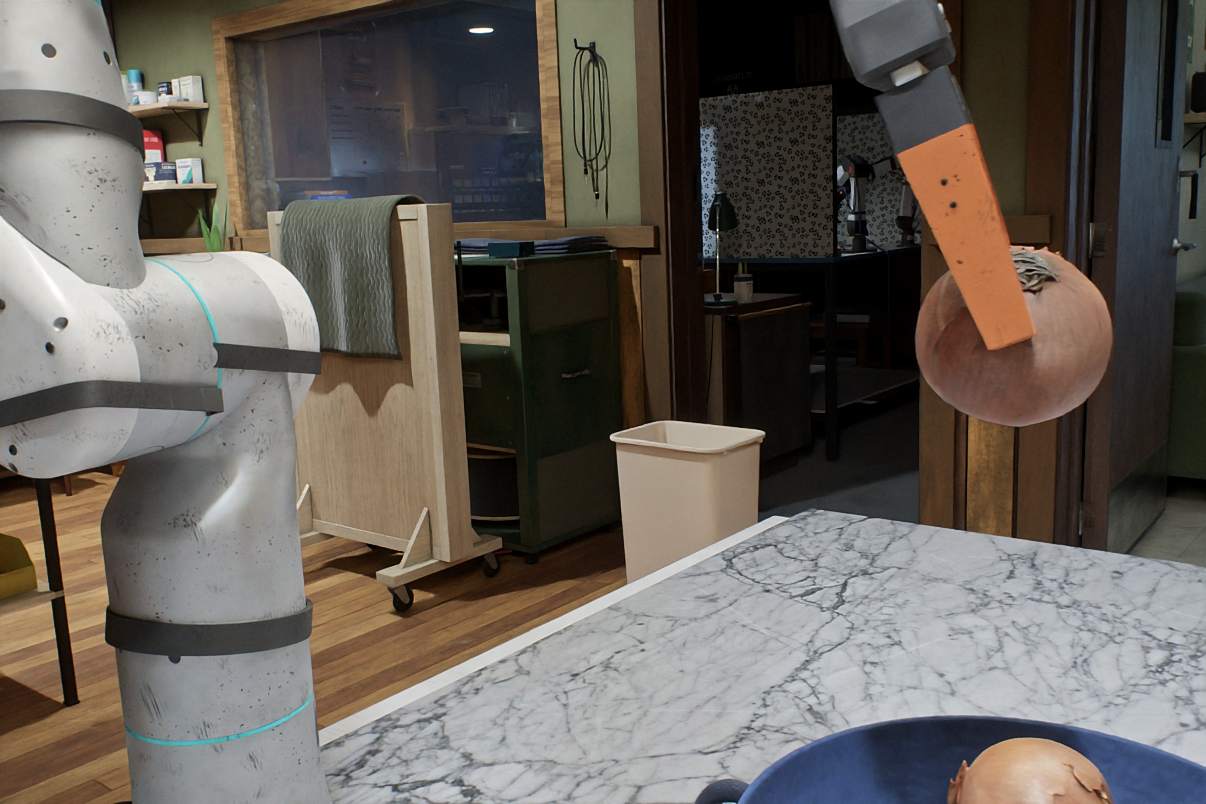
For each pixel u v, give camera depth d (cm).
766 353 465.3
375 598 351.4
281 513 73.4
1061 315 42.7
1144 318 354.4
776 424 476.2
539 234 419.1
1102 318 43.4
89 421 60.7
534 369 367.2
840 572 135.5
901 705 99.6
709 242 525.5
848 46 40.1
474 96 764.2
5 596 273.2
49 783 242.7
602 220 405.7
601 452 399.2
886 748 62.3
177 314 65.8
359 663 300.8
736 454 321.5
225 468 71.3
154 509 70.1
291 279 75.9
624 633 119.1
